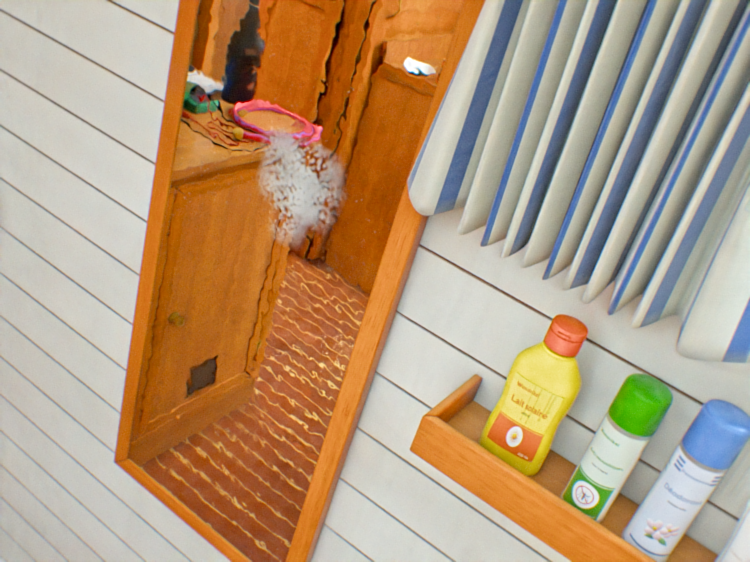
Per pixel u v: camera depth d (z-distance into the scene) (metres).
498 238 0.727
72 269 1.216
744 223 0.569
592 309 0.758
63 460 1.403
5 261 1.318
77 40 1.057
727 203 0.622
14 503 1.562
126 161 1.072
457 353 0.861
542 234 0.686
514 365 0.747
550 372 0.724
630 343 0.747
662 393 0.686
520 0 0.634
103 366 1.246
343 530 1.046
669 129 0.584
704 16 0.565
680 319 0.682
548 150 0.649
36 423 1.419
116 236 1.132
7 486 1.557
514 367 0.747
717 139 0.610
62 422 1.367
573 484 0.746
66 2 1.047
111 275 1.165
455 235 0.819
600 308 0.754
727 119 0.599
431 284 0.853
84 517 1.421
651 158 0.591
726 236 0.585
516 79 0.638
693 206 0.588
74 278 1.220
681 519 0.691
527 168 0.690
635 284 0.668
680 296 0.675
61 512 1.464
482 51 0.638
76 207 1.165
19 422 1.453
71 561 1.499
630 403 0.683
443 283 0.844
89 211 1.150
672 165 0.636
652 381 0.699
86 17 1.034
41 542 1.546
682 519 0.692
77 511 1.429
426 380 0.895
